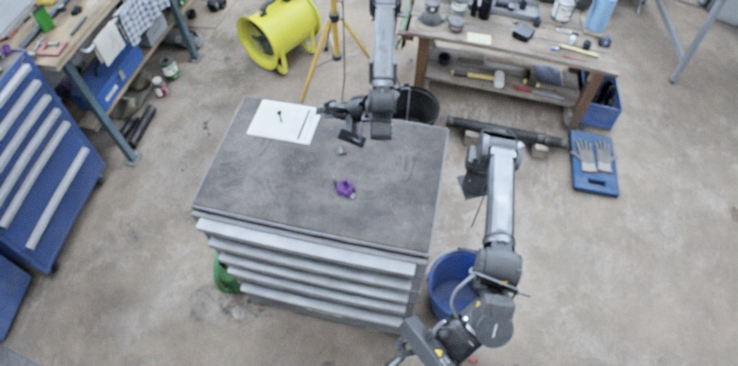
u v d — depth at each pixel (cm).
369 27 304.1
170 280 198.6
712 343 184.8
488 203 77.8
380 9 107.0
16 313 181.7
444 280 202.7
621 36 315.4
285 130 137.1
